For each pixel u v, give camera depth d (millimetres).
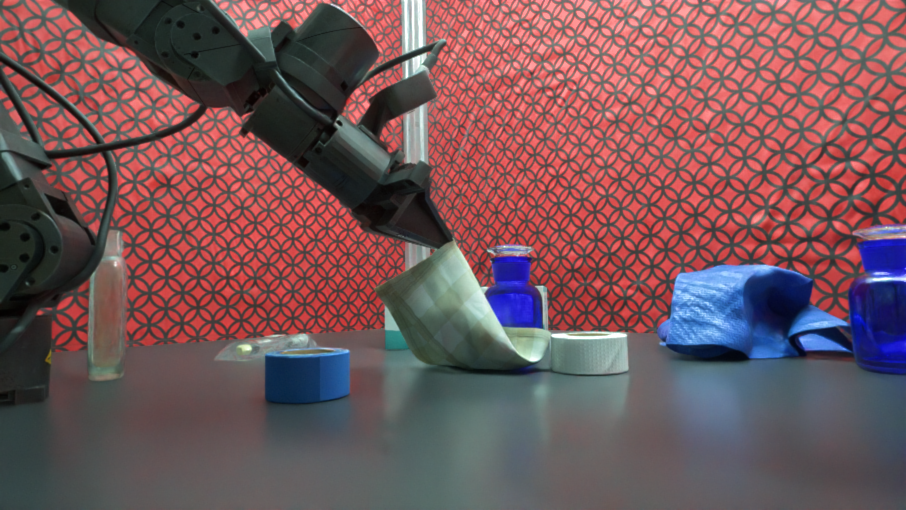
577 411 324
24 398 388
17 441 283
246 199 1018
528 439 265
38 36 815
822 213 751
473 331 488
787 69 787
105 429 305
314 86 433
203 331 949
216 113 991
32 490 208
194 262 946
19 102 449
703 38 870
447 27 1264
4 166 391
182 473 224
